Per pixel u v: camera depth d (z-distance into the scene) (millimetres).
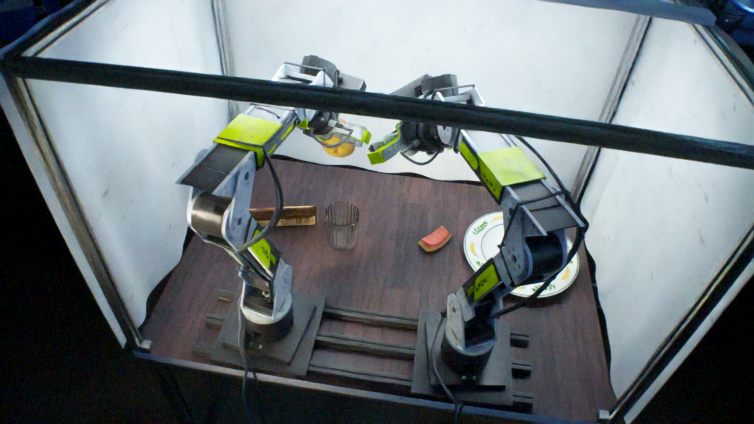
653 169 967
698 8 792
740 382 1836
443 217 1321
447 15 1126
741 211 673
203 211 682
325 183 1389
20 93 599
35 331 1818
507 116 541
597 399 975
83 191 797
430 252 1230
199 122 1204
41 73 579
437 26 1151
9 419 1574
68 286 1976
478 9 1110
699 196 787
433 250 1225
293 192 1356
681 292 797
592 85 1190
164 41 972
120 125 870
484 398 938
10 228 1943
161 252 1089
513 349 1048
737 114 709
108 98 825
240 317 989
